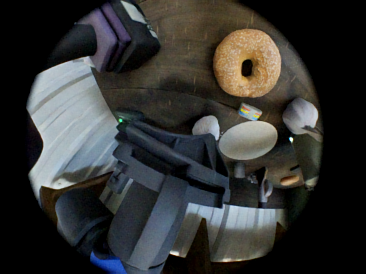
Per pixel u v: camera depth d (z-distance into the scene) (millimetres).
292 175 102
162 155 54
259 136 111
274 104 62
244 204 210
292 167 90
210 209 250
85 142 234
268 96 62
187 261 82
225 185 50
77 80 125
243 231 146
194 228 199
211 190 54
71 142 171
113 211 217
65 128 139
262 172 157
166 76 114
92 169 271
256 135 114
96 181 219
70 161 169
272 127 84
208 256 66
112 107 263
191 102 136
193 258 82
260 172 167
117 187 251
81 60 66
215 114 133
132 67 90
